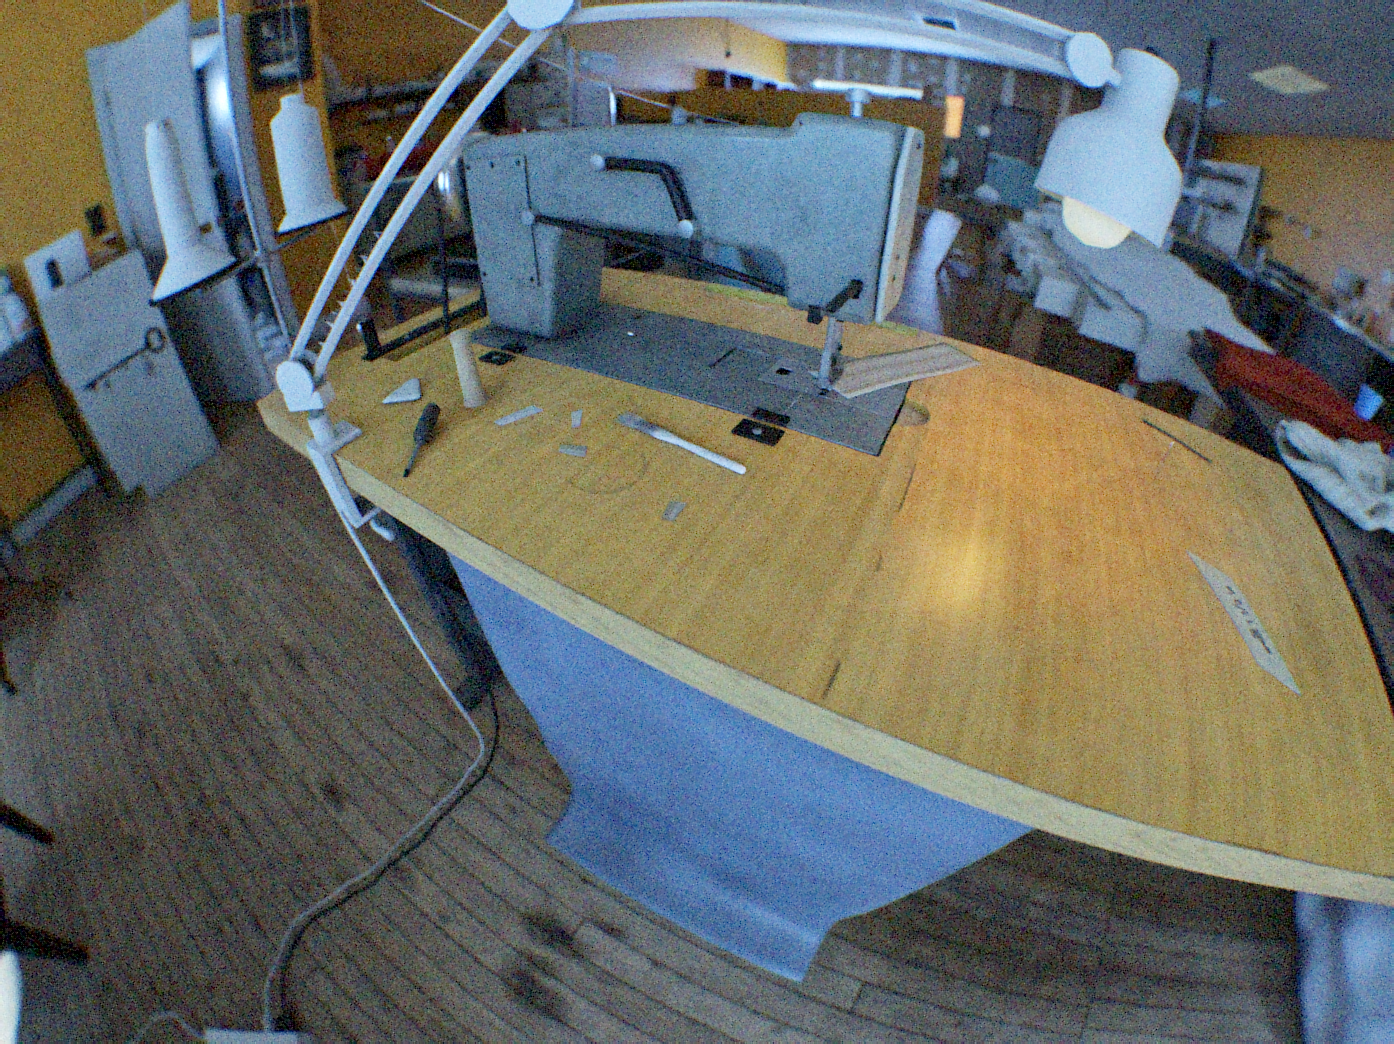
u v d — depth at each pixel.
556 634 0.423
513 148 0.442
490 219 0.507
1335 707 0.199
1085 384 0.558
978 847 0.310
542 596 0.332
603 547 0.333
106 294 1.038
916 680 0.261
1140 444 0.457
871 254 0.361
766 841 0.509
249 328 1.818
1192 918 0.570
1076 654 0.267
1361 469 0.419
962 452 0.427
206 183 1.336
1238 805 0.174
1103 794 0.200
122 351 1.182
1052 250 1.773
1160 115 0.224
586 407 0.467
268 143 1.852
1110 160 0.245
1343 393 1.734
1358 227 2.330
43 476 1.254
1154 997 0.473
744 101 6.400
